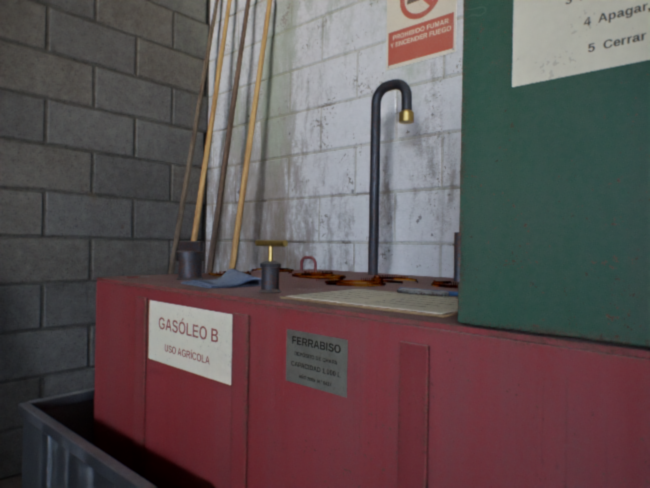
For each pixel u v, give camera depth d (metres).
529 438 0.547
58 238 2.161
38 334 2.100
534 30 0.541
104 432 1.242
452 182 1.742
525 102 0.547
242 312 0.884
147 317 1.107
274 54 2.373
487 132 0.576
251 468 0.862
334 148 2.115
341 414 0.728
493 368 0.576
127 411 1.164
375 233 1.616
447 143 1.757
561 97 0.522
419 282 1.319
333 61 2.121
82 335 2.237
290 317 0.802
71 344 2.202
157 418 1.073
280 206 2.331
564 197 0.519
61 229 2.165
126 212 2.386
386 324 0.677
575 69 0.513
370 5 1.993
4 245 2.002
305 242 2.223
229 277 1.116
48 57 2.117
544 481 0.536
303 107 2.239
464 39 0.597
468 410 0.595
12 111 2.017
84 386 2.247
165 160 2.539
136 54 2.419
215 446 0.932
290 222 2.284
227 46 2.622
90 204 2.257
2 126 1.992
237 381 0.880
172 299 1.039
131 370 1.153
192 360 0.986
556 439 0.528
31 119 2.070
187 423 0.996
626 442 0.485
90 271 2.266
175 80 2.574
